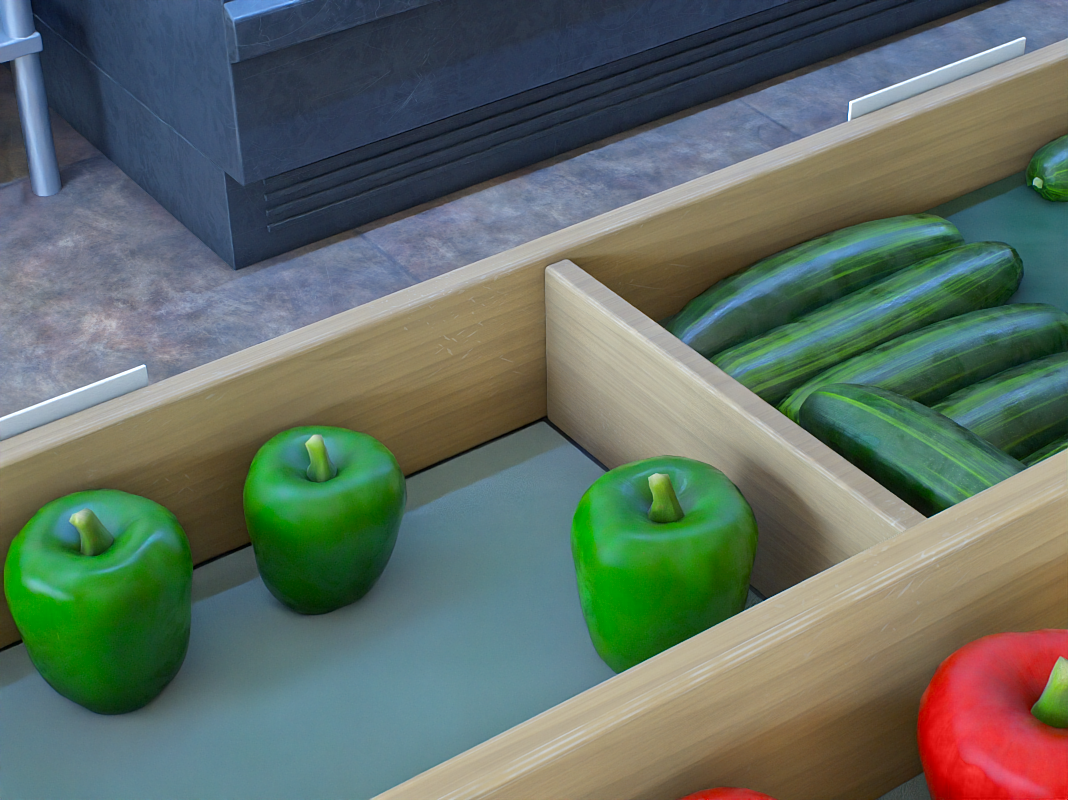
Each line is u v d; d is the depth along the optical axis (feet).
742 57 9.738
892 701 2.444
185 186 8.750
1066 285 3.941
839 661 2.340
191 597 3.446
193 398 3.337
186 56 8.262
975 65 4.176
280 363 3.407
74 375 8.039
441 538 3.558
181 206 8.867
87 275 8.620
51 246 8.810
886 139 4.016
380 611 3.410
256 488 3.282
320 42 8.144
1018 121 4.225
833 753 2.423
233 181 8.409
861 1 10.024
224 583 3.473
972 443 3.155
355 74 8.311
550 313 3.680
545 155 9.314
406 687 3.265
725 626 2.261
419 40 8.415
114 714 3.218
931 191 4.169
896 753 2.504
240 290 8.506
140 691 3.177
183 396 3.325
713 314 3.784
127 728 3.203
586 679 3.272
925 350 3.621
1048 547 2.485
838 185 3.998
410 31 8.369
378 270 8.610
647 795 2.246
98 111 9.301
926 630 2.415
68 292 8.517
